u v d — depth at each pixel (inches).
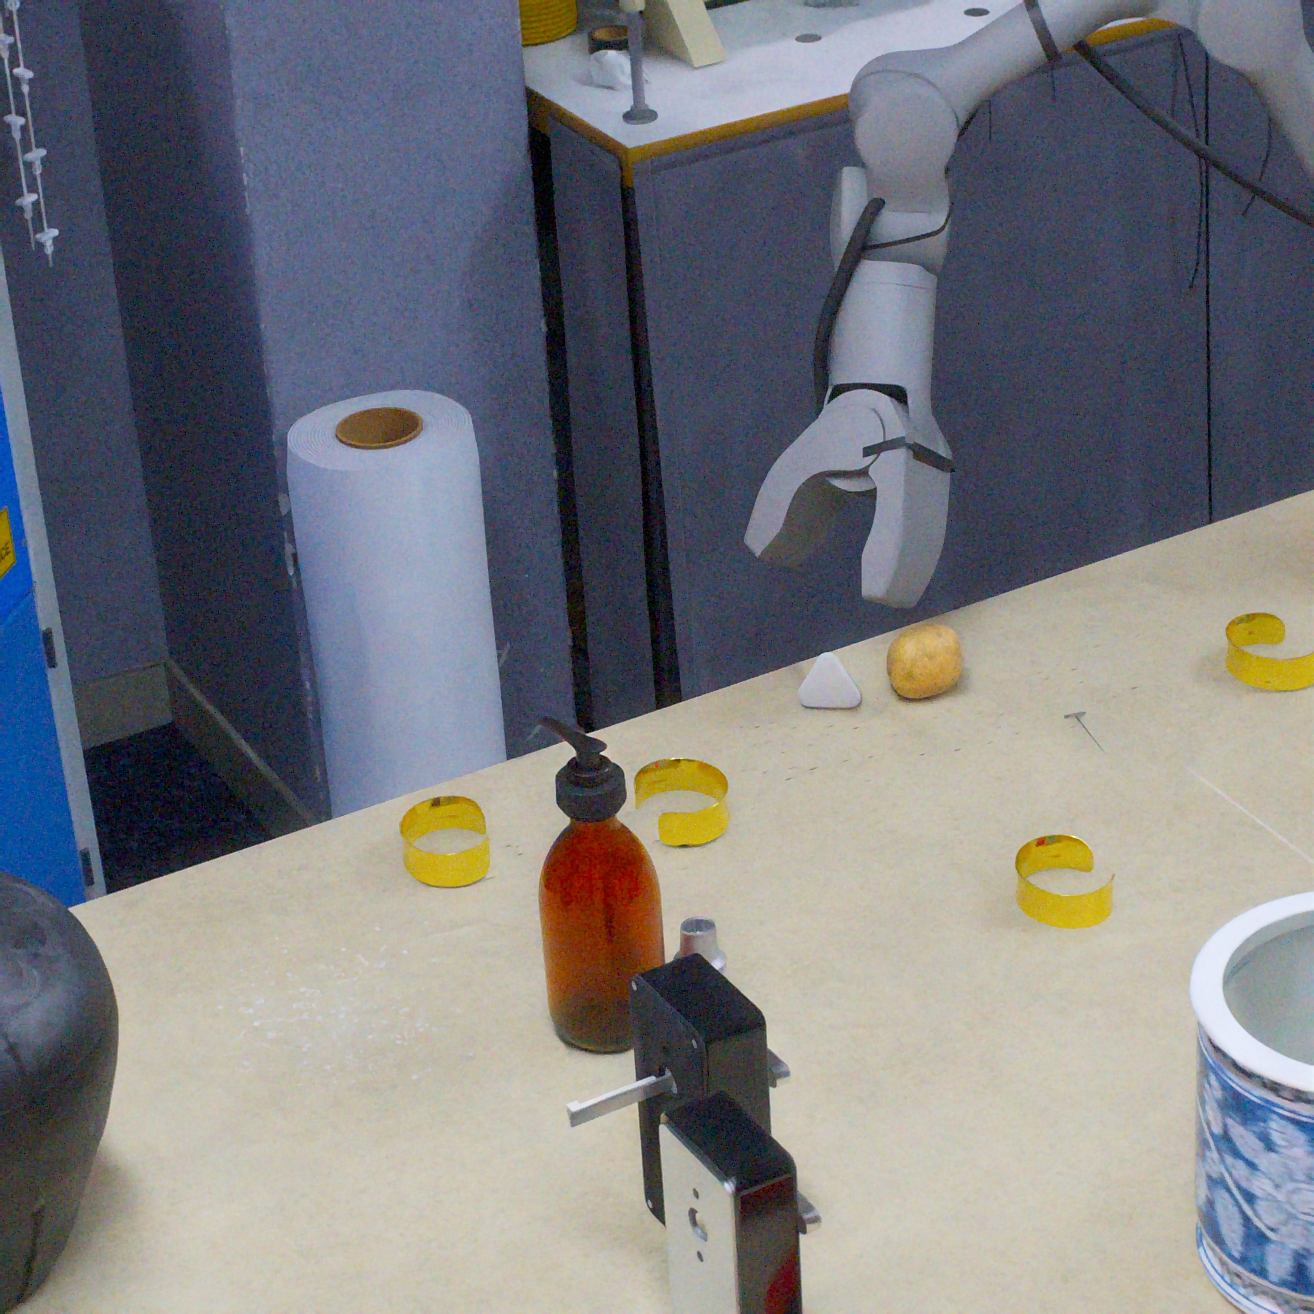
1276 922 65.96
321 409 128.56
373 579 125.68
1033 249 134.79
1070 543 141.27
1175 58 134.53
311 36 123.13
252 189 124.61
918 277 85.14
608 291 128.84
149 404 142.61
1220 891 78.13
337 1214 69.96
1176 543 92.64
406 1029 75.44
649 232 125.66
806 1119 71.80
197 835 143.82
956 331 134.63
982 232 133.42
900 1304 66.51
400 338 130.41
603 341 130.67
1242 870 78.81
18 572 124.95
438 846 81.81
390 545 125.00
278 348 127.98
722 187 126.57
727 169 126.39
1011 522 139.80
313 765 137.05
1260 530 93.02
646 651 135.56
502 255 131.07
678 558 131.85
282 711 138.55
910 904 78.48
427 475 124.27
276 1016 76.16
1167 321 139.70
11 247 138.95
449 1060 74.35
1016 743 84.23
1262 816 80.72
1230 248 139.96
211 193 127.72
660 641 135.16
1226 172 86.68
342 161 125.94
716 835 81.24
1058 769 83.08
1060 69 132.06
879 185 84.50
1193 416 142.63
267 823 143.50
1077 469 139.85
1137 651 87.74
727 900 79.08
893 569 84.05
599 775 71.38
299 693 135.86
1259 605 89.43
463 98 127.31
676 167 125.31
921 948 76.95
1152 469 142.29
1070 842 78.92
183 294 134.25
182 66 126.51
